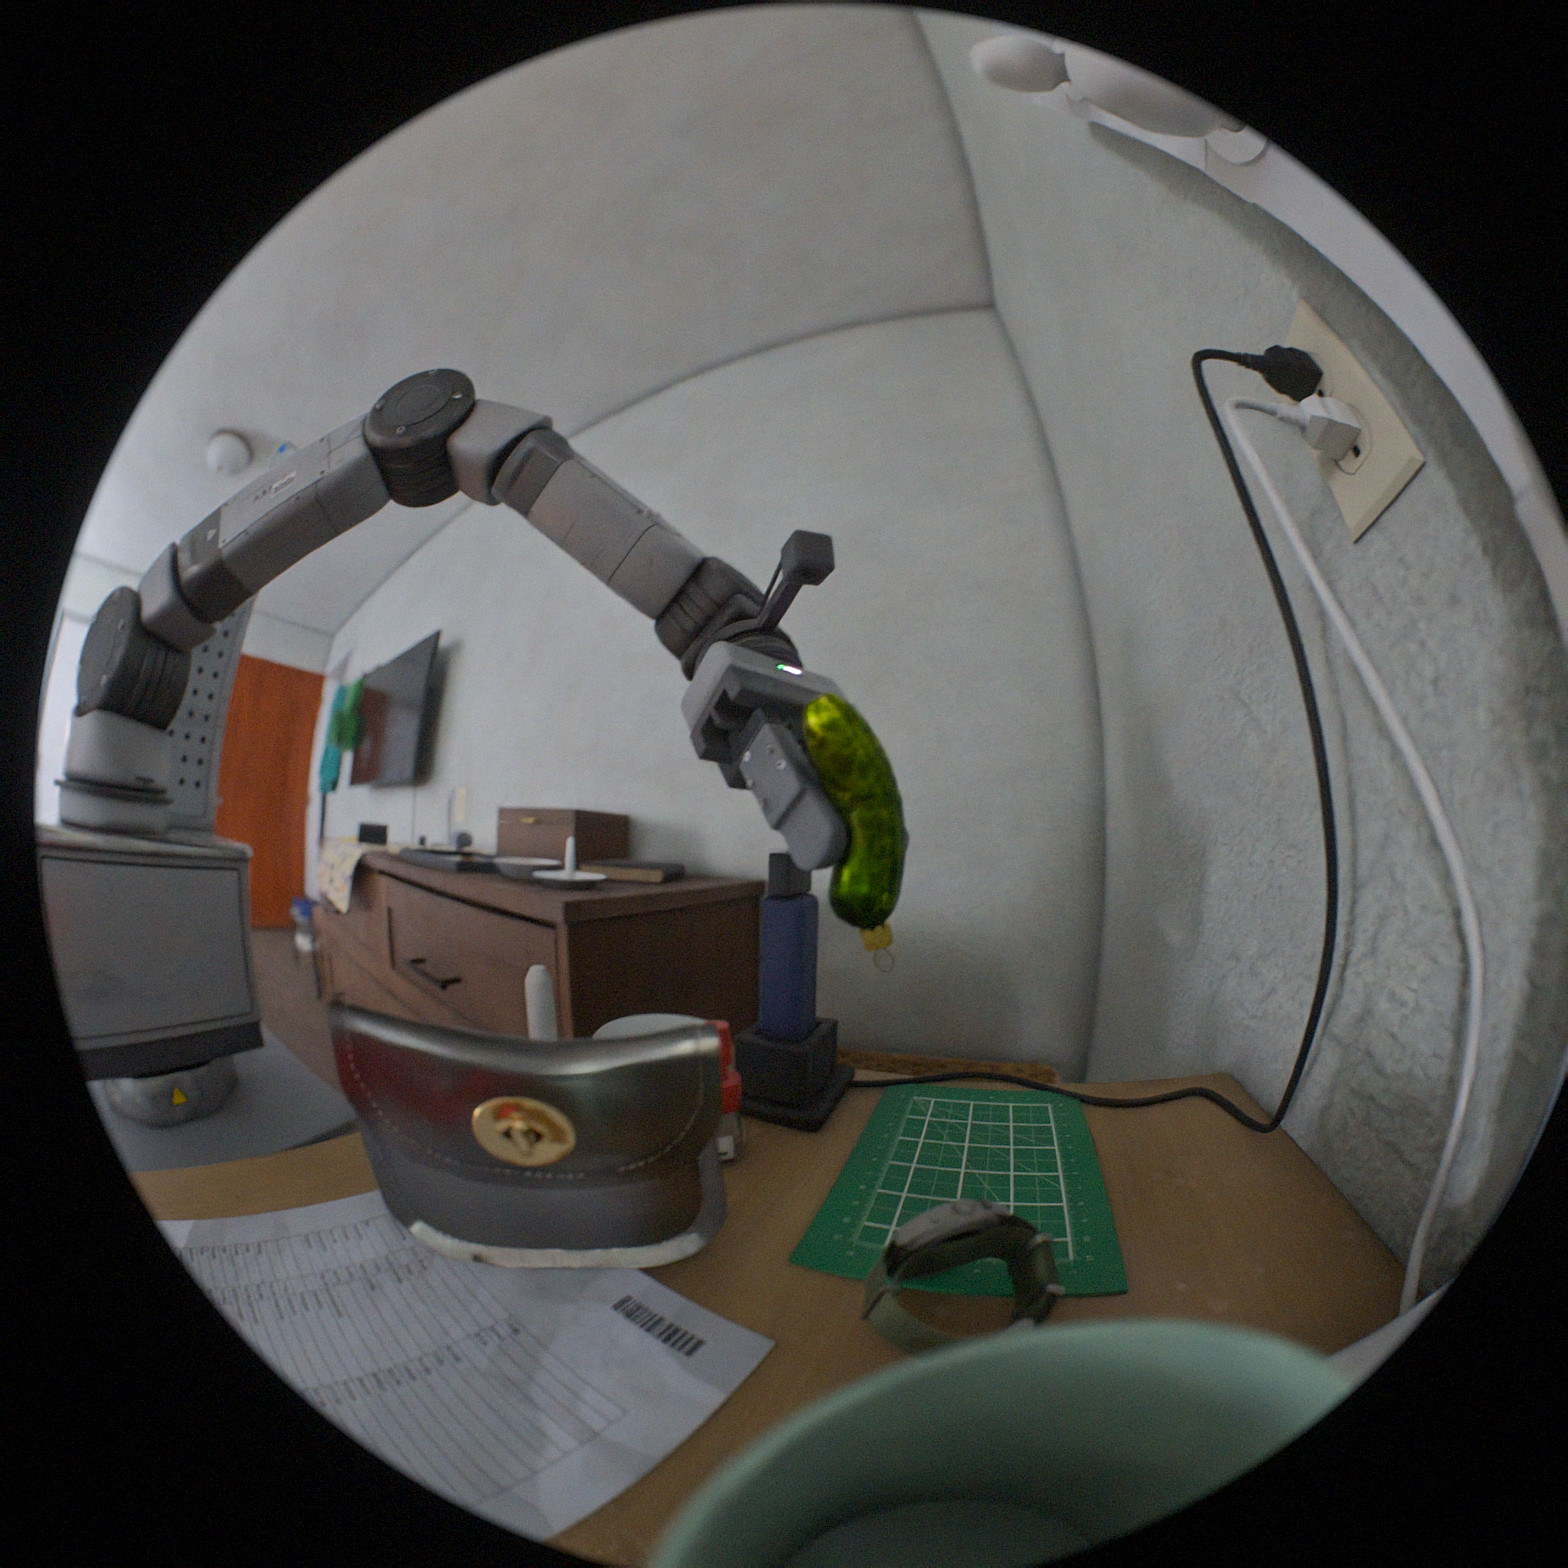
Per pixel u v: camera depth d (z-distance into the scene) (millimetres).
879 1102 268
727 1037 212
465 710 1334
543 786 1135
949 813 797
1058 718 749
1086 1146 191
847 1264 128
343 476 178
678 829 972
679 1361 73
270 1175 60
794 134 328
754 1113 246
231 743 1587
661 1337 82
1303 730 184
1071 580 756
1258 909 234
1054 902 724
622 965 530
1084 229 206
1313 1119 121
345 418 799
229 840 197
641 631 1069
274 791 1985
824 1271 125
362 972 692
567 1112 112
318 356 457
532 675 1206
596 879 547
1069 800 732
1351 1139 86
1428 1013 66
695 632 322
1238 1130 161
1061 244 277
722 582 308
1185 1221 113
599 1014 483
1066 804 733
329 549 1512
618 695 1070
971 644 810
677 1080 134
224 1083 128
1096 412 436
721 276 786
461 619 1440
